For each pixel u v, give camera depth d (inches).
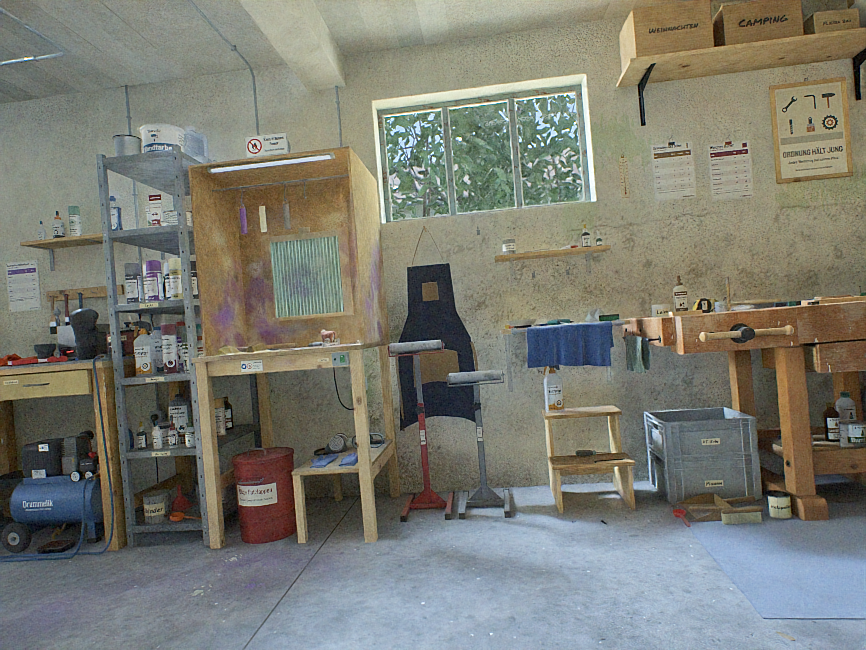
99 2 91.82
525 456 112.20
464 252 113.30
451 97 116.80
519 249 111.97
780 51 99.66
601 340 92.44
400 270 114.80
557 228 111.19
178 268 96.16
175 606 72.36
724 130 107.62
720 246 107.81
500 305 112.48
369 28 106.19
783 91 105.84
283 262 110.38
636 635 57.29
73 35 100.47
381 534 92.26
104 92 121.76
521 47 111.75
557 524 90.22
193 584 78.69
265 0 84.68
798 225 106.24
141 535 101.84
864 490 94.22
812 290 106.02
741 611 60.16
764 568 69.16
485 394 113.07
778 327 79.90
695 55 98.47
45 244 117.83
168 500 97.86
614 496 101.83
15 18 93.27
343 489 116.40
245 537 93.61
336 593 72.28
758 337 80.21
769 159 106.72
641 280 109.51
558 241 111.33
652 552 76.77
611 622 60.11
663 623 59.09
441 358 111.79
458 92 114.61
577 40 110.57
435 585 72.23
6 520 119.00
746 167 106.76
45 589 81.18
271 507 93.03
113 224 116.66
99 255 122.17
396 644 59.28
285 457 95.24
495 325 112.72
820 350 82.86
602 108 110.13
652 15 98.96
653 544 79.38
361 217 97.39
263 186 110.41
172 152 94.17
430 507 102.98
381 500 111.16
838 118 104.85
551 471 103.67
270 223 111.55
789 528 80.69
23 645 65.55
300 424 117.40
